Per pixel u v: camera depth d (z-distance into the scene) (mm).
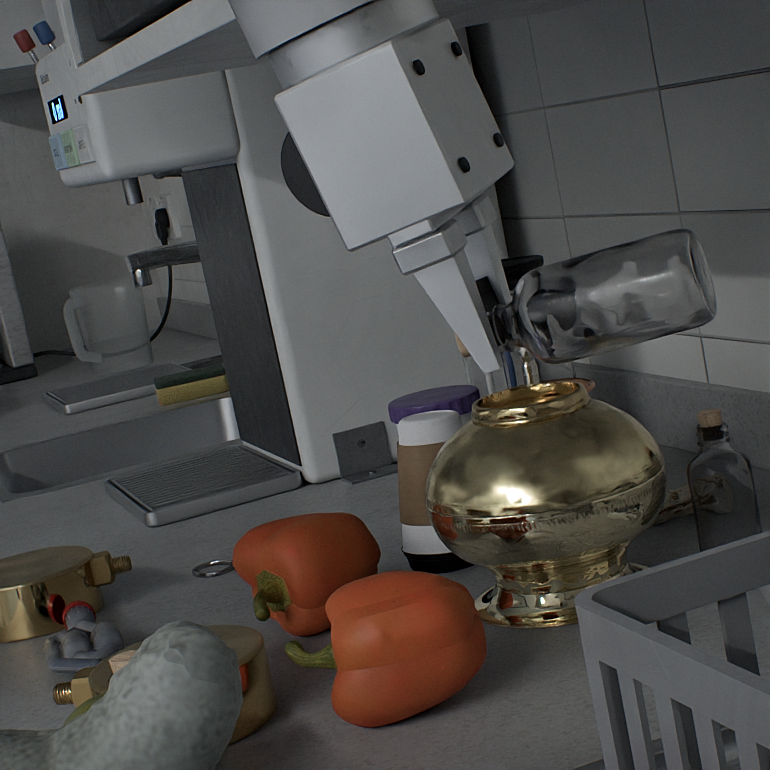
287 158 622
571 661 884
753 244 1160
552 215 1451
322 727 859
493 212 649
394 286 1454
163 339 2907
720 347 1238
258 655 879
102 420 2088
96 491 1624
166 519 1408
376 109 585
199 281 2799
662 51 1209
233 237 1467
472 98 626
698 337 1265
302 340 1427
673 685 492
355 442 1451
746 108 1125
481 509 929
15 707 993
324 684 925
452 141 592
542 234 1480
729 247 1190
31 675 1052
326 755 819
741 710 455
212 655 353
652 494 944
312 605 999
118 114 1350
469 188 591
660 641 496
